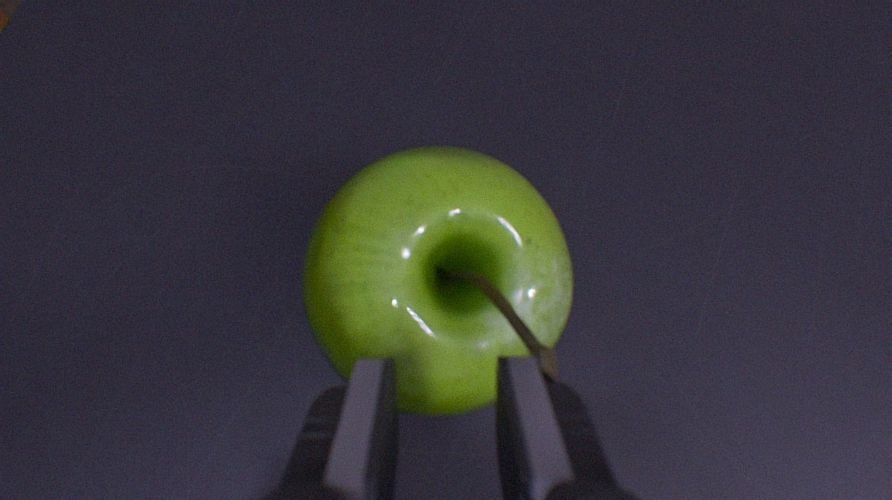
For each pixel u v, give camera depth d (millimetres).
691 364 210
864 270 222
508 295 152
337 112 241
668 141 238
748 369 210
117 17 254
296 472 89
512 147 237
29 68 245
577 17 257
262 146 235
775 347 212
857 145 239
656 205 229
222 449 199
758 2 261
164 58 248
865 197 232
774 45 254
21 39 250
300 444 95
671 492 196
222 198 228
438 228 149
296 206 227
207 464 197
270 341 210
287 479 87
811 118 243
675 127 241
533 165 234
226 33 252
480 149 236
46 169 231
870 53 254
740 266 222
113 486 194
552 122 241
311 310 157
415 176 152
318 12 256
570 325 214
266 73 246
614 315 215
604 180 233
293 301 215
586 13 258
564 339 212
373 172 157
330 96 243
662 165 235
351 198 154
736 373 209
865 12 261
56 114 238
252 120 239
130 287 216
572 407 103
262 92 243
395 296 144
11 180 229
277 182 230
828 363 211
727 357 211
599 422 203
